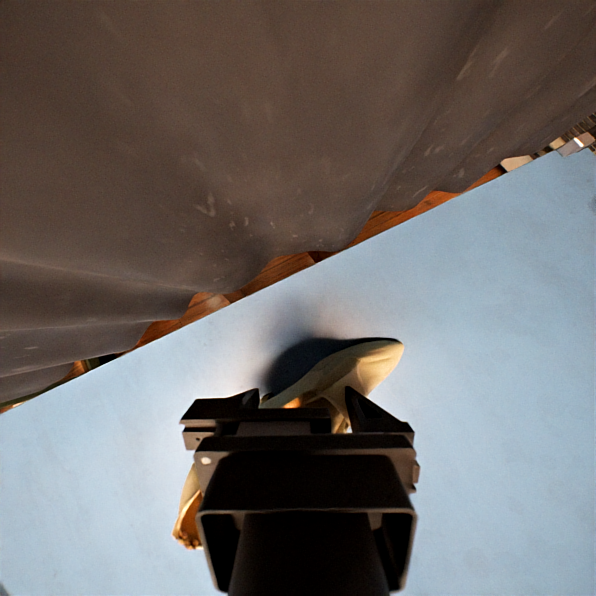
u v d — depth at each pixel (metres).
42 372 0.226
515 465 0.202
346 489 0.067
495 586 0.191
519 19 0.085
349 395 0.141
